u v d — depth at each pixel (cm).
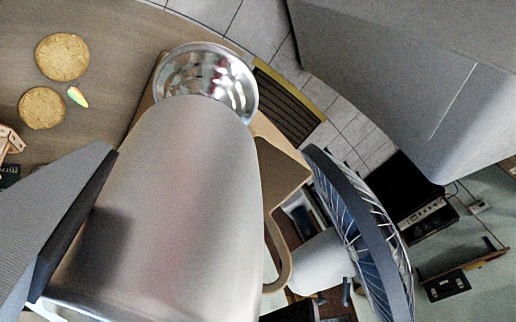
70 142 43.2
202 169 5.1
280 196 21.8
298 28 34.1
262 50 53.0
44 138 42.0
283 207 38.3
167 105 7.0
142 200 5.1
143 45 24.5
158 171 5.4
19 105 34.4
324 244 28.9
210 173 5.1
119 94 33.3
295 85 61.9
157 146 5.9
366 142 69.8
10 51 25.5
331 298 72.5
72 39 23.6
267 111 81.7
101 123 39.1
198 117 6.0
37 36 23.6
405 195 64.5
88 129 40.4
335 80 36.4
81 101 34.5
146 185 5.3
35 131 40.3
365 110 31.3
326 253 28.5
